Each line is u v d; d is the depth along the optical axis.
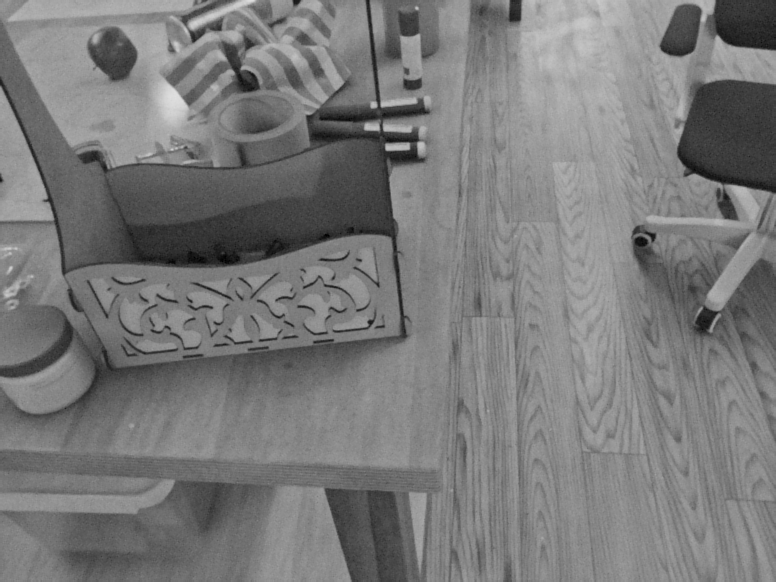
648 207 2.024
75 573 1.106
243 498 1.177
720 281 1.653
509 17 2.993
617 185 2.111
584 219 2.010
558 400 1.564
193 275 0.523
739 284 1.772
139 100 0.926
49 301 0.657
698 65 1.735
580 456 1.457
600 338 1.684
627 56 2.690
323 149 0.607
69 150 0.546
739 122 1.529
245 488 1.190
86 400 0.565
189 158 0.811
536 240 1.962
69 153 0.545
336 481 0.519
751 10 1.566
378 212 0.659
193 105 0.884
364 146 0.608
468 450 1.491
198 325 0.560
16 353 0.525
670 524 1.335
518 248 1.944
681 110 1.714
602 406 1.542
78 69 1.013
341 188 0.637
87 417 0.553
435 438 0.510
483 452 1.485
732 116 1.552
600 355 1.646
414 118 0.838
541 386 1.596
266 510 1.157
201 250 0.675
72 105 0.933
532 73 2.659
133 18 1.143
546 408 1.551
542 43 2.832
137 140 0.851
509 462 1.462
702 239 1.905
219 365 0.580
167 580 1.085
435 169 0.757
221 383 0.566
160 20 1.127
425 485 0.509
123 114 0.902
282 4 1.041
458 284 1.861
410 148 0.763
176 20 0.951
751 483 1.381
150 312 0.546
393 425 0.522
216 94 0.854
